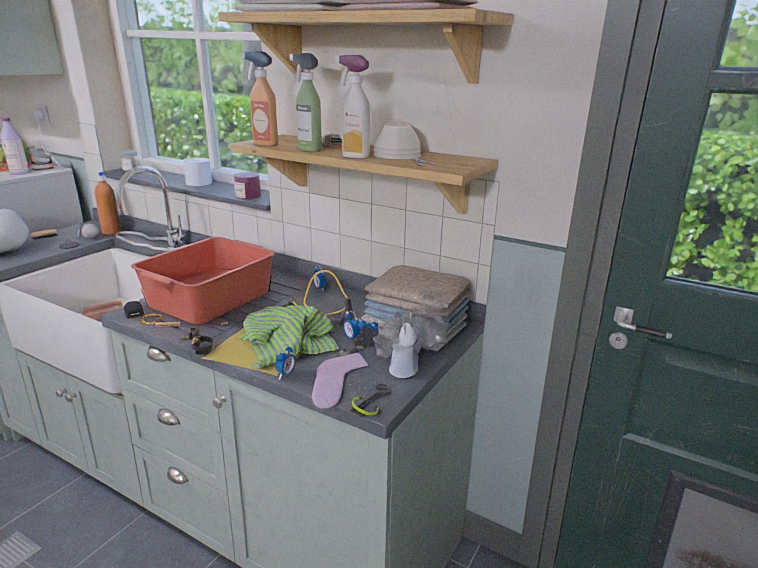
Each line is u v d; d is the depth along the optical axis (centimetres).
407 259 186.1
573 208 151.3
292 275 212.1
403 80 166.2
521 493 195.0
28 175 247.2
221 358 155.7
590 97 141.6
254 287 188.7
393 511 145.2
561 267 160.2
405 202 179.2
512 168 157.9
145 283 178.7
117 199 210.7
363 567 155.4
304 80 159.0
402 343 145.5
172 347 164.3
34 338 207.3
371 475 139.8
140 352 178.7
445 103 161.8
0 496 231.5
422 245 181.2
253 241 221.8
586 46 138.3
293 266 213.3
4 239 219.8
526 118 151.4
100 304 239.4
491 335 179.8
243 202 214.7
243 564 187.8
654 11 129.0
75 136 260.2
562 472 183.4
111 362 187.0
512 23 144.7
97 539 211.9
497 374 183.7
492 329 178.9
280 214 209.2
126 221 259.3
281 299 192.2
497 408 188.2
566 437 178.2
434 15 129.1
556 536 193.4
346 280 201.7
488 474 199.9
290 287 202.4
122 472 213.9
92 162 259.2
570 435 177.2
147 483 204.8
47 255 227.6
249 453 166.0
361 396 140.1
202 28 225.8
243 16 157.0
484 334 181.1
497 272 171.2
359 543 152.8
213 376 161.1
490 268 171.8
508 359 179.6
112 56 249.9
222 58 1933.8
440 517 183.5
